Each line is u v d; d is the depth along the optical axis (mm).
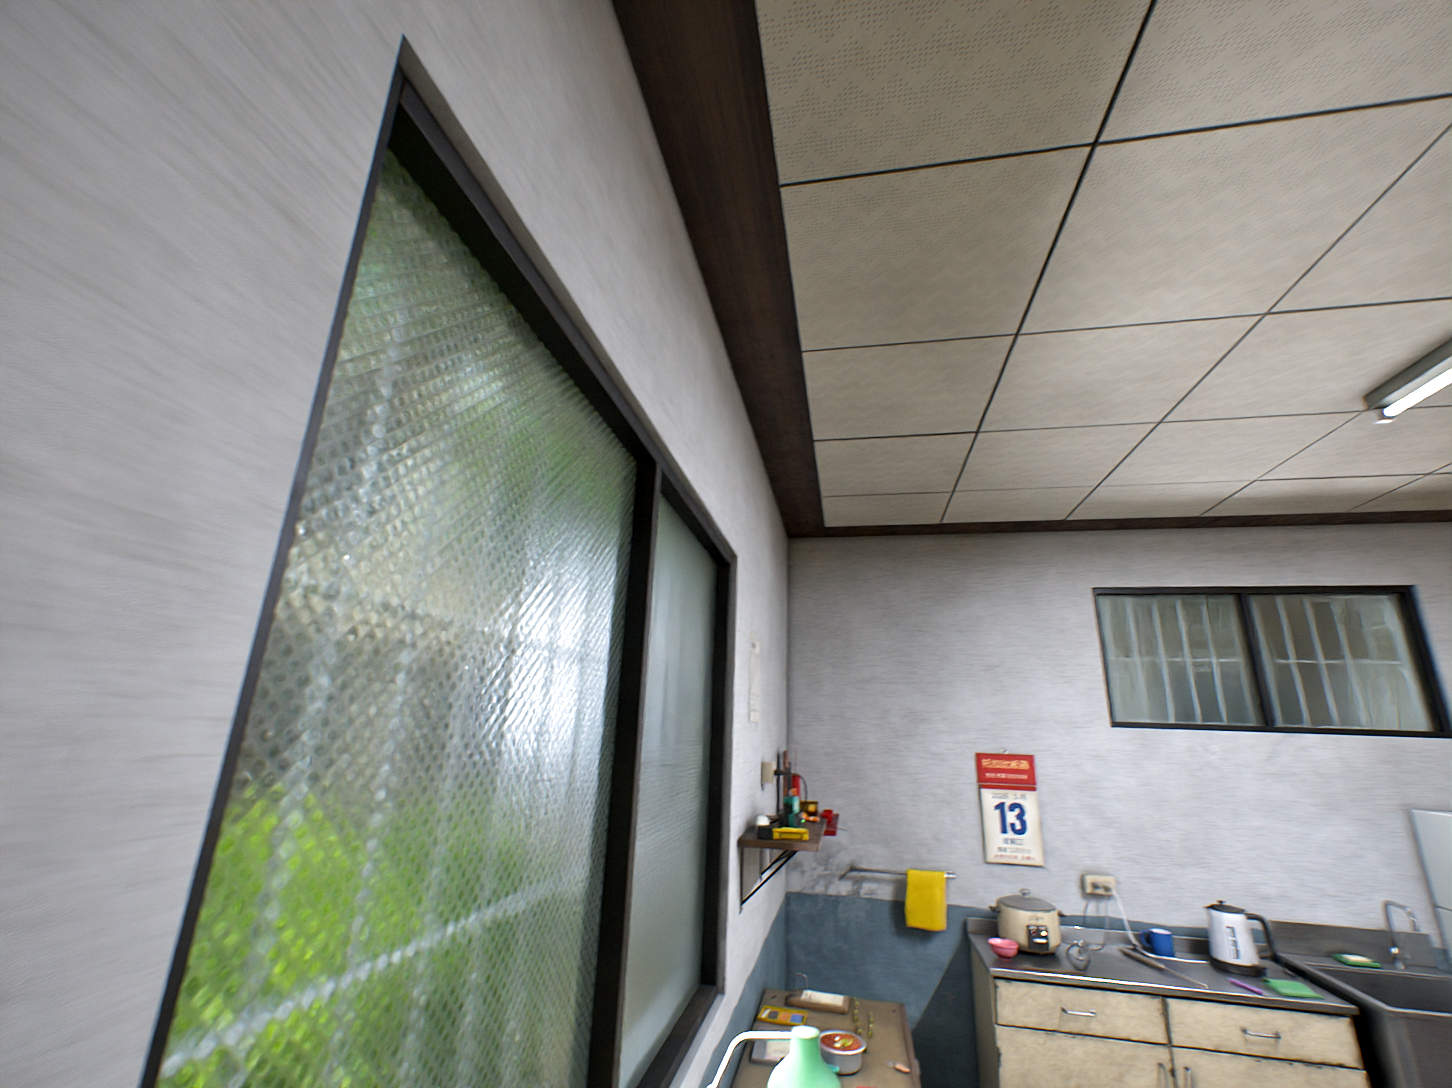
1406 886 2718
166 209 335
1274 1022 2289
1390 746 2868
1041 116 1149
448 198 643
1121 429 2270
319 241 431
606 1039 975
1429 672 2938
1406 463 2465
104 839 301
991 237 1427
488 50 646
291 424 406
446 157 605
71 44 296
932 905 2932
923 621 3404
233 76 374
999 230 1407
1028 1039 2404
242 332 374
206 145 357
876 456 2549
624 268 1030
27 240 278
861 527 3452
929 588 3449
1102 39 1022
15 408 273
